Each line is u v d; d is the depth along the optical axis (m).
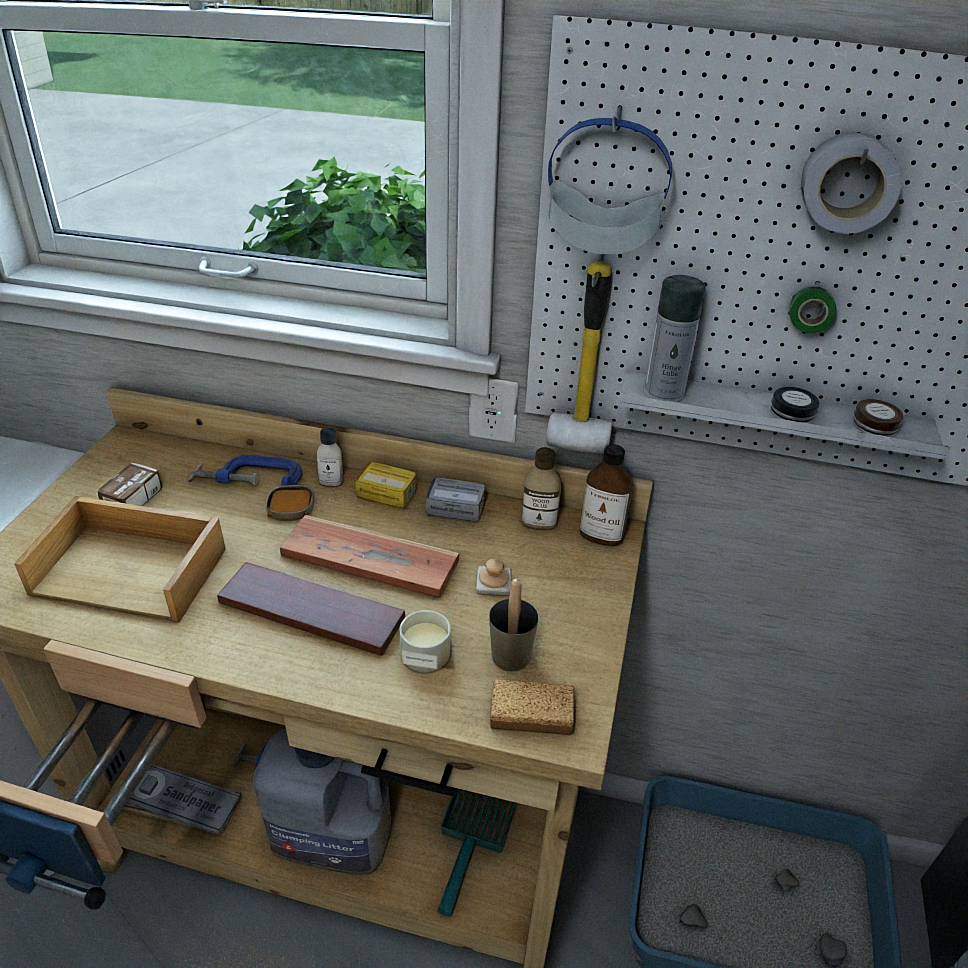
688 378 1.285
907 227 1.074
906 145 1.017
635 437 1.398
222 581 1.309
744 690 1.687
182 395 1.597
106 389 1.639
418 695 1.146
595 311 1.221
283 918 1.741
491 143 1.154
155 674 1.158
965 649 1.485
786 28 0.994
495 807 1.732
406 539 1.404
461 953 1.697
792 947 1.662
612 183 1.139
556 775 1.081
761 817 1.869
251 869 1.611
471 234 1.248
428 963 1.678
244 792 1.738
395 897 1.571
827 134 1.033
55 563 1.312
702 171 1.100
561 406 1.373
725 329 1.223
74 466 1.536
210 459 1.566
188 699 1.161
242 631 1.228
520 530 1.431
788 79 1.008
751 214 1.116
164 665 1.171
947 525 1.345
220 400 1.580
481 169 1.181
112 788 1.731
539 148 1.157
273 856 1.628
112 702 1.223
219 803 1.690
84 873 1.031
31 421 1.750
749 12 0.994
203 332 1.479
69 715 1.550
